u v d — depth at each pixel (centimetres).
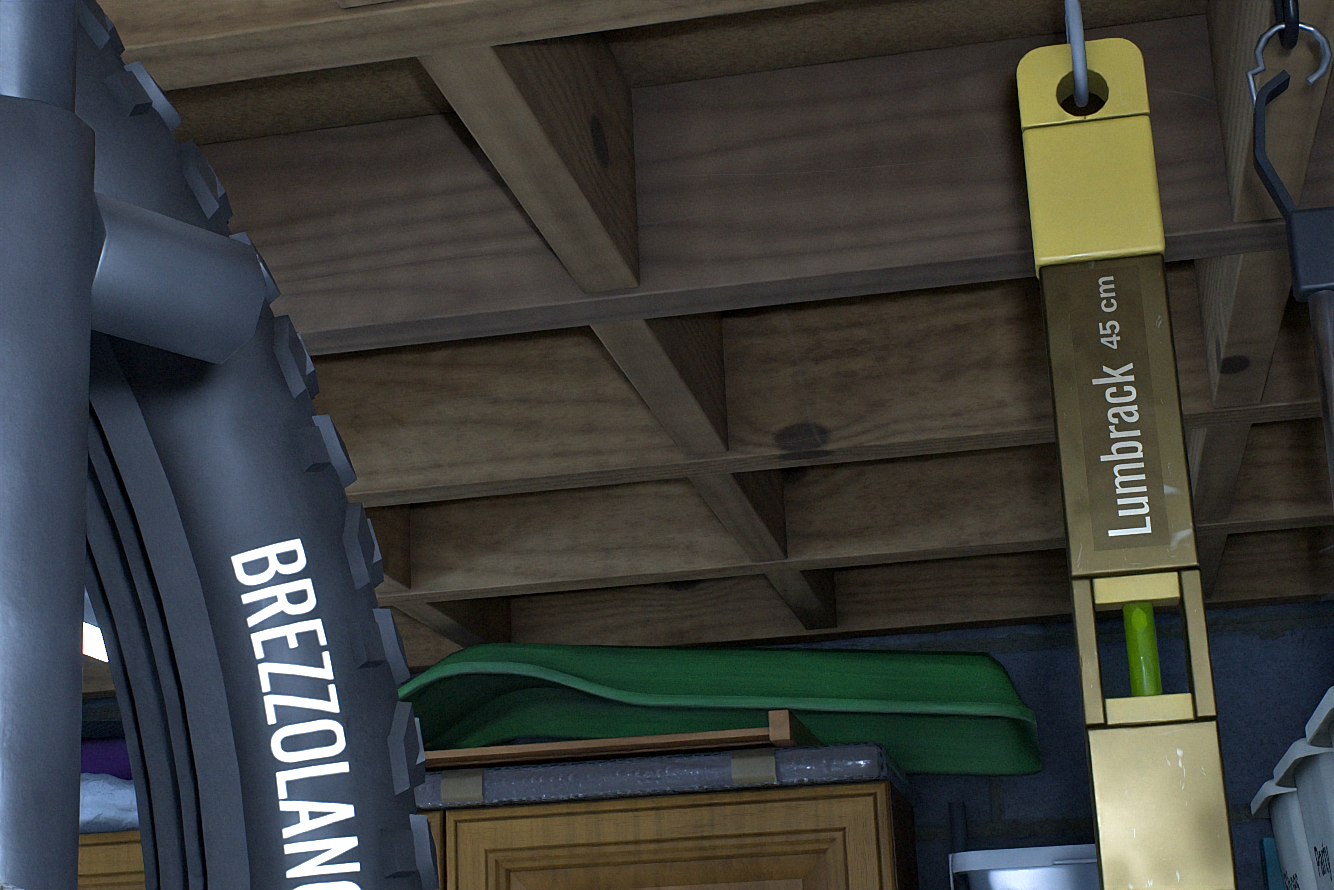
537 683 248.5
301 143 139.3
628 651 227.7
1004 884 245.1
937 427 166.4
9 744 24.9
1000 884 245.2
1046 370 165.8
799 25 128.1
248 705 39.2
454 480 173.6
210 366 40.4
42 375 26.3
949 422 166.3
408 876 39.7
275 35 95.9
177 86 100.5
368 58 98.5
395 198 136.7
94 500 44.8
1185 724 79.7
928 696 217.9
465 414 175.0
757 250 130.5
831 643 257.3
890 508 206.5
